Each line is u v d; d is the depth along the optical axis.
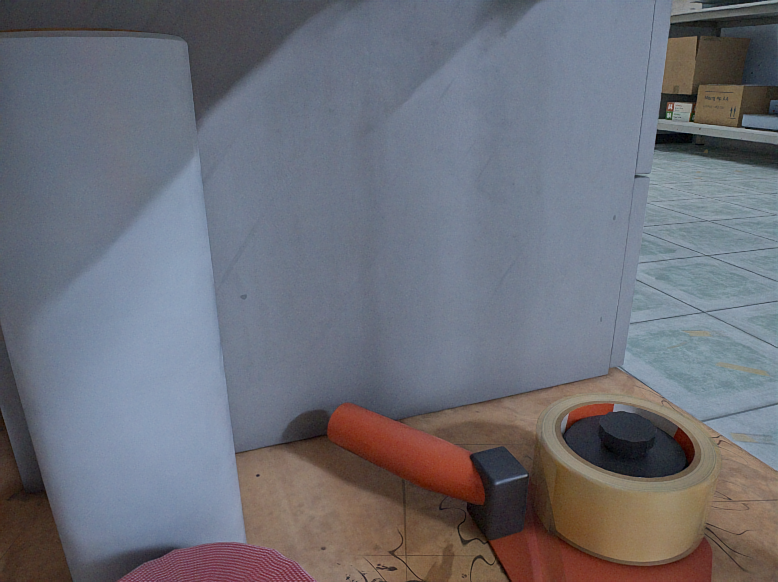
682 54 3.348
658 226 1.723
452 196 0.404
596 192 0.445
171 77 0.209
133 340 0.217
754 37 3.444
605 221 0.457
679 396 0.801
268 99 0.341
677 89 3.423
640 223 0.473
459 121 0.387
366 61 0.354
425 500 0.364
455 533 0.337
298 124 0.352
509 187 0.417
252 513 0.354
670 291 1.197
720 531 0.332
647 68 0.428
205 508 0.261
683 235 1.623
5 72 0.177
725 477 0.379
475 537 0.334
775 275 1.289
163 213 0.215
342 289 0.398
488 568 0.312
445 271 0.421
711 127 3.121
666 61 3.480
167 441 0.237
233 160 0.346
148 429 0.231
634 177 0.460
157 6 0.306
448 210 0.406
